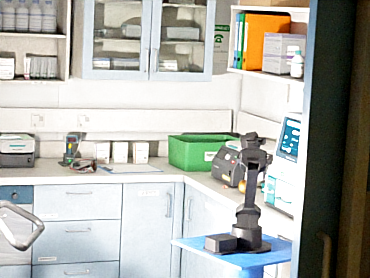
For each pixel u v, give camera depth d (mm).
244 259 3331
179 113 5532
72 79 5291
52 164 5092
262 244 3527
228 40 5617
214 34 5576
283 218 4054
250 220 3486
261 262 3303
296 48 4729
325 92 2166
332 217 2230
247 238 3448
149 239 5011
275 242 3604
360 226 2191
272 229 3944
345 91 2186
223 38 5602
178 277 5114
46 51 5202
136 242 4985
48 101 5260
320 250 2233
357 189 2170
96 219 5312
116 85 5395
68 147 5101
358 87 2146
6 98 5168
